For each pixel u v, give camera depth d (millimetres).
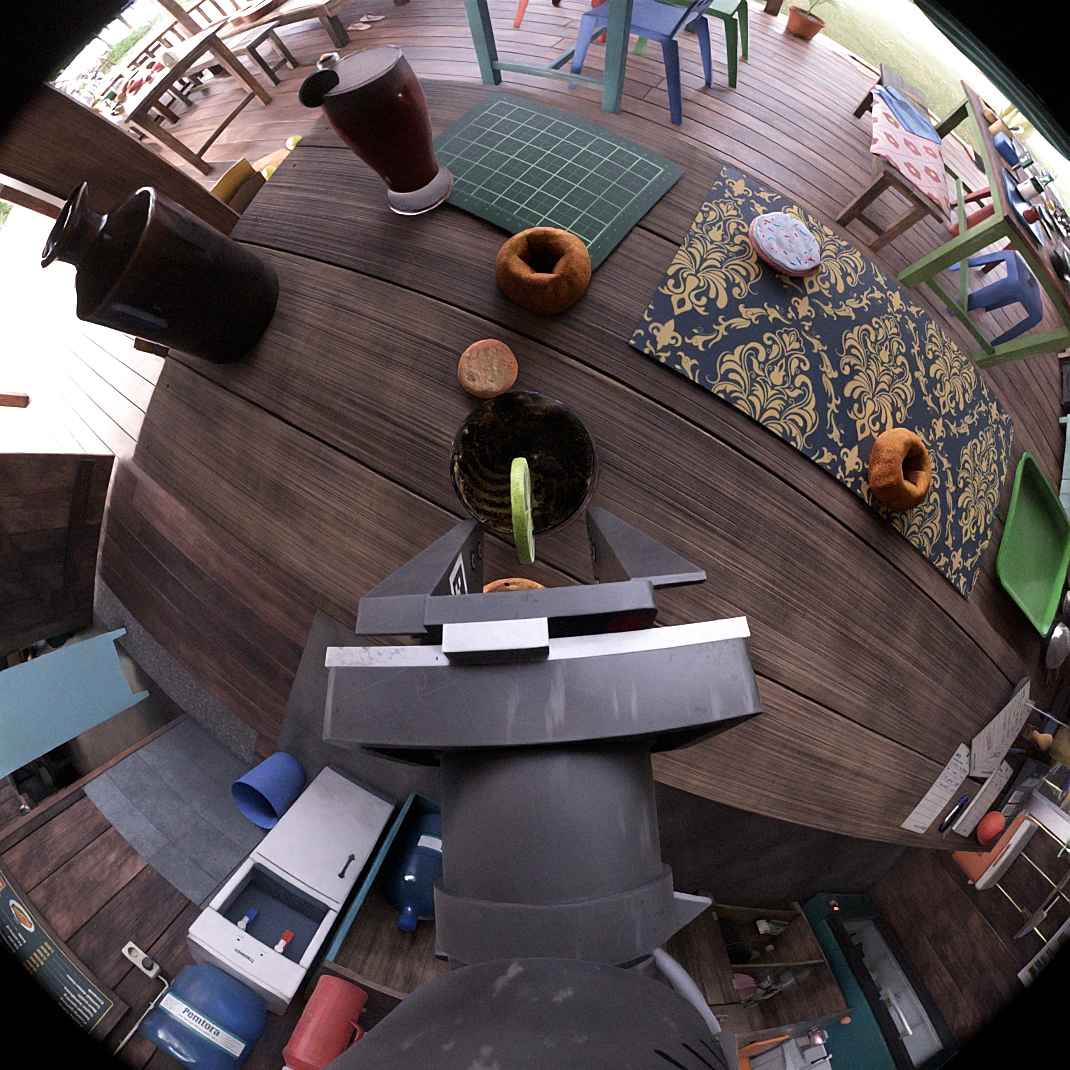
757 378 321
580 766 82
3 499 720
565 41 1034
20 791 1110
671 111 1020
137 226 148
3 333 1435
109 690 1225
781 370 318
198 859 882
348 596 364
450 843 81
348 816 1201
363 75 149
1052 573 297
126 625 1454
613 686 86
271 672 1393
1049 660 288
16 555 842
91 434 1377
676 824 1348
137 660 1469
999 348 880
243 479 361
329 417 350
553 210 315
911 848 1284
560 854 70
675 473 336
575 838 72
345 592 364
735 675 84
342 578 363
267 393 352
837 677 342
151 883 648
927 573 325
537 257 313
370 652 94
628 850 74
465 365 330
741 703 81
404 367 341
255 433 356
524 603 93
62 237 97
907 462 304
